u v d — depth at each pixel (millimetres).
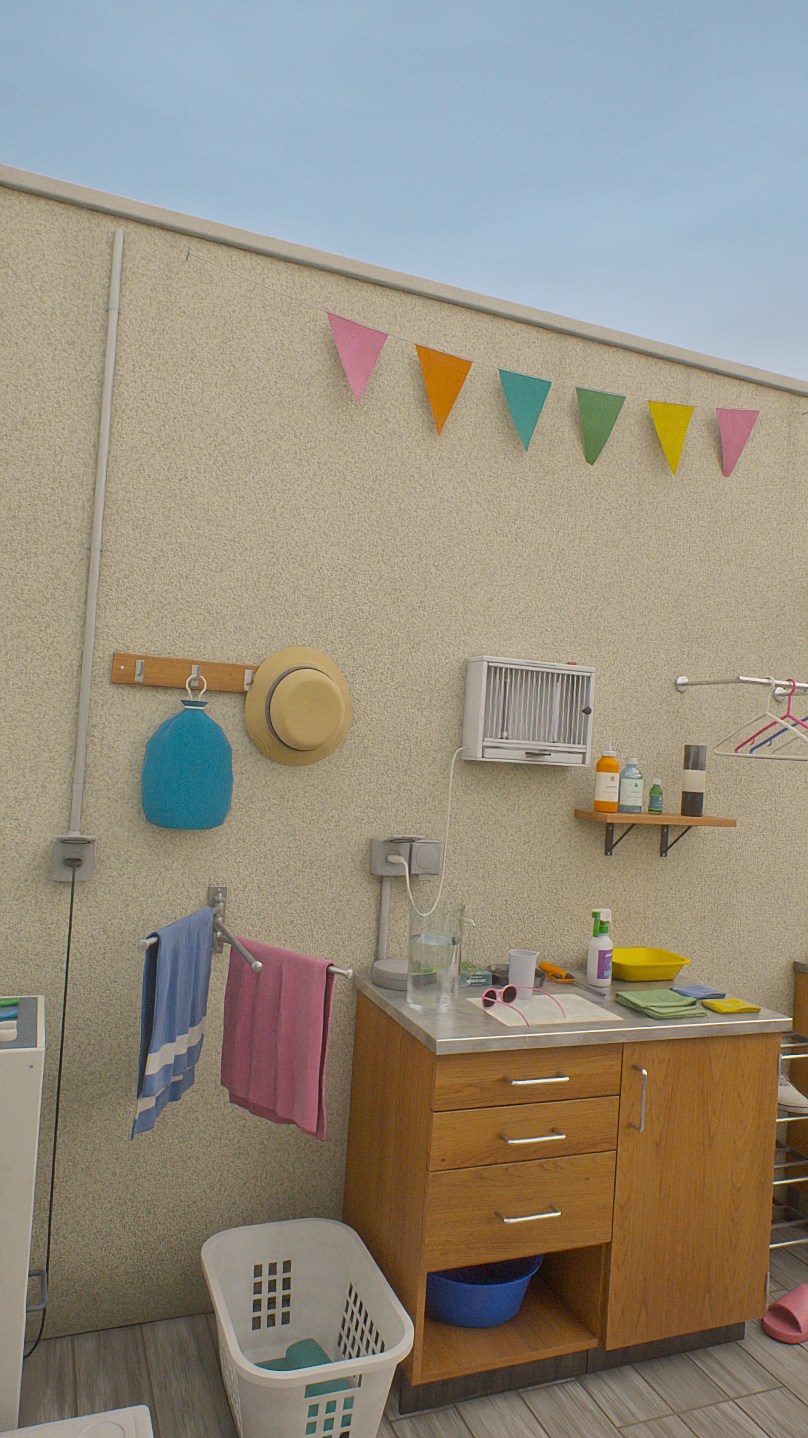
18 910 2029
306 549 2269
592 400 2531
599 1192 1989
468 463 2431
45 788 2049
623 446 2610
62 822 2062
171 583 2149
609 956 2347
